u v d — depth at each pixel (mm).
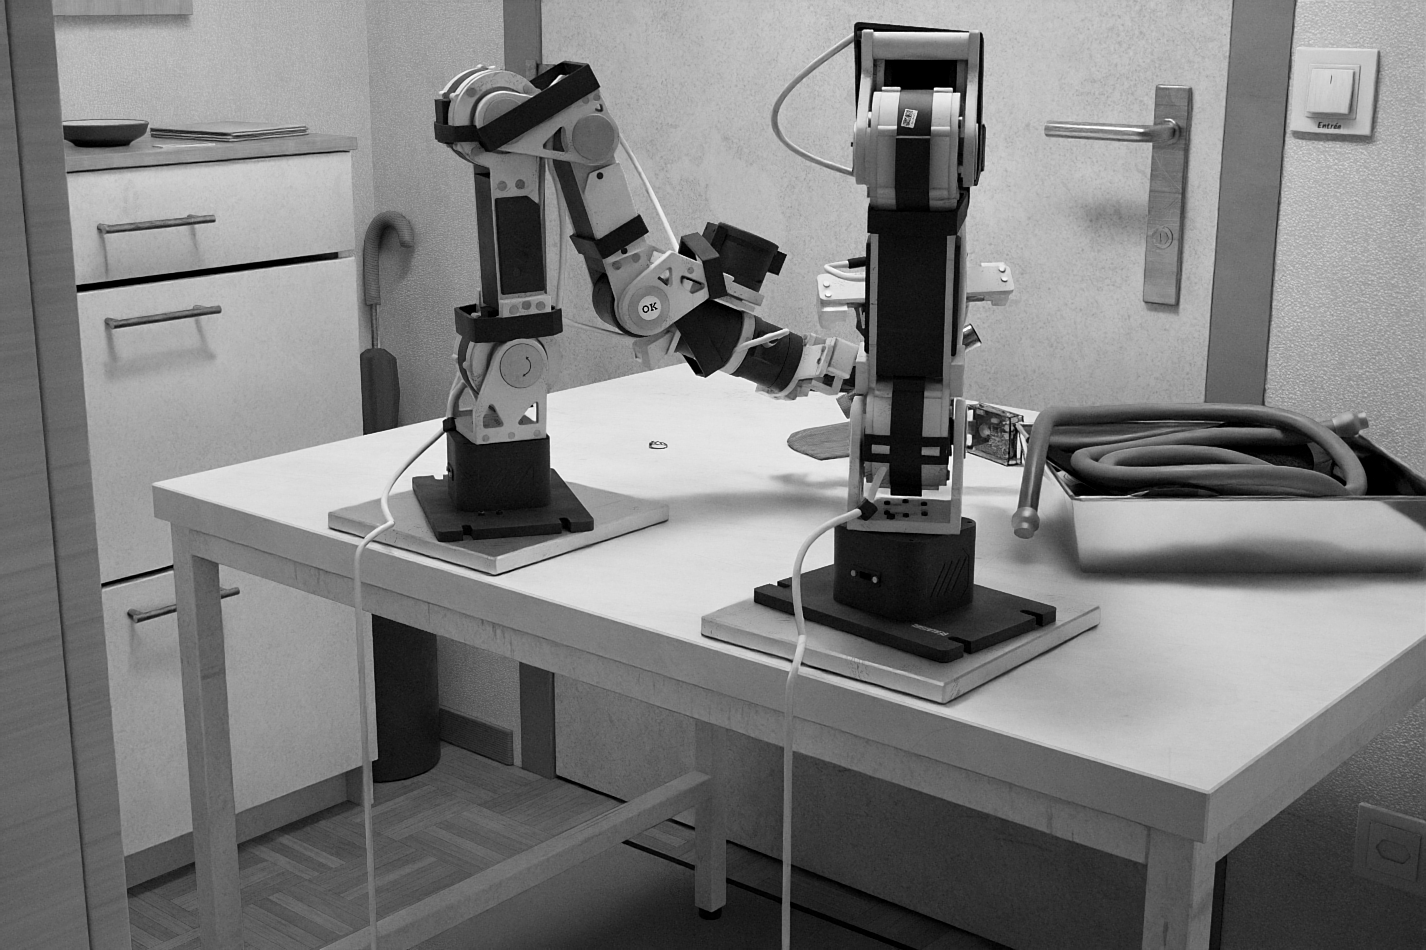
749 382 2163
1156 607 1380
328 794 2790
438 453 1827
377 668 2833
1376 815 2006
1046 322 2169
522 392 1525
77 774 745
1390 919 2025
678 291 1560
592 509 1578
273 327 2501
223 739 1776
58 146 693
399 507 1582
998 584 1384
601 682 1388
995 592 1337
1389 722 1322
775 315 2433
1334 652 1288
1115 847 1123
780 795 2590
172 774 2496
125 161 2284
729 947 2379
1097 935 2286
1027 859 2333
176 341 2389
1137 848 1113
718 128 2436
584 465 1784
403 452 1831
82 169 2242
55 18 2459
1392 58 1850
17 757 721
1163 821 1086
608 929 2423
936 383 1278
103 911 765
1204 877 1104
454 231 2806
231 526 1643
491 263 1519
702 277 1566
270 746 2616
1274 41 1921
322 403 2586
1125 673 1247
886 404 1269
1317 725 1182
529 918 2451
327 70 2806
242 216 2434
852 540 1293
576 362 2692
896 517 1287
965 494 1687
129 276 2321
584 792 2851
